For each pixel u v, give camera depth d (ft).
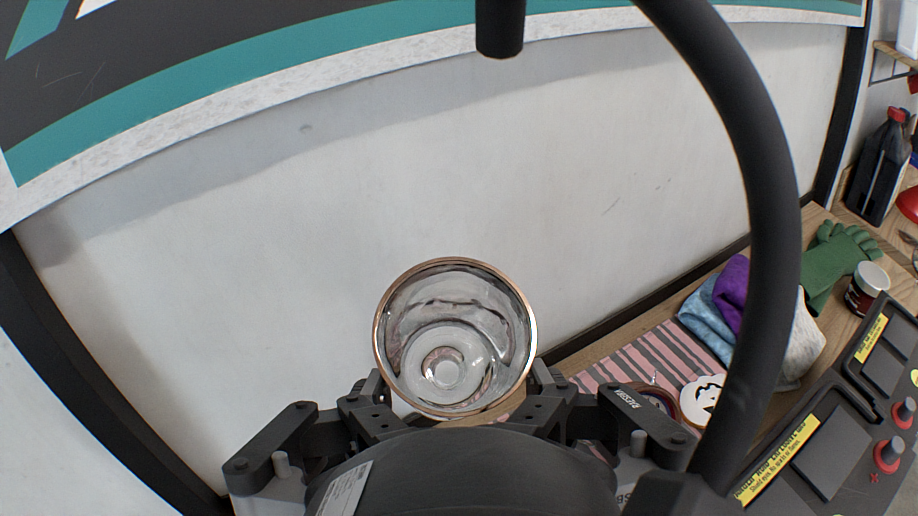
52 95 0.580
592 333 2.023
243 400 1.353
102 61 0.606
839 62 2.105
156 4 0.606
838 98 2.256
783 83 1.861
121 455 1.047
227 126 0.917
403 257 1.354
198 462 1.400
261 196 1.047
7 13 0.442
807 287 2.028
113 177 0.832
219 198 0.996
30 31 0.491
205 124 0.779
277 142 0.996
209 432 1.353
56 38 0.531
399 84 1.059
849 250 2.213
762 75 1.734
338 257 1.248
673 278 2.244
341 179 1.128
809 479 0.809
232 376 1.284
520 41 0.179
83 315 0.941
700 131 1.711
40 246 0.797
